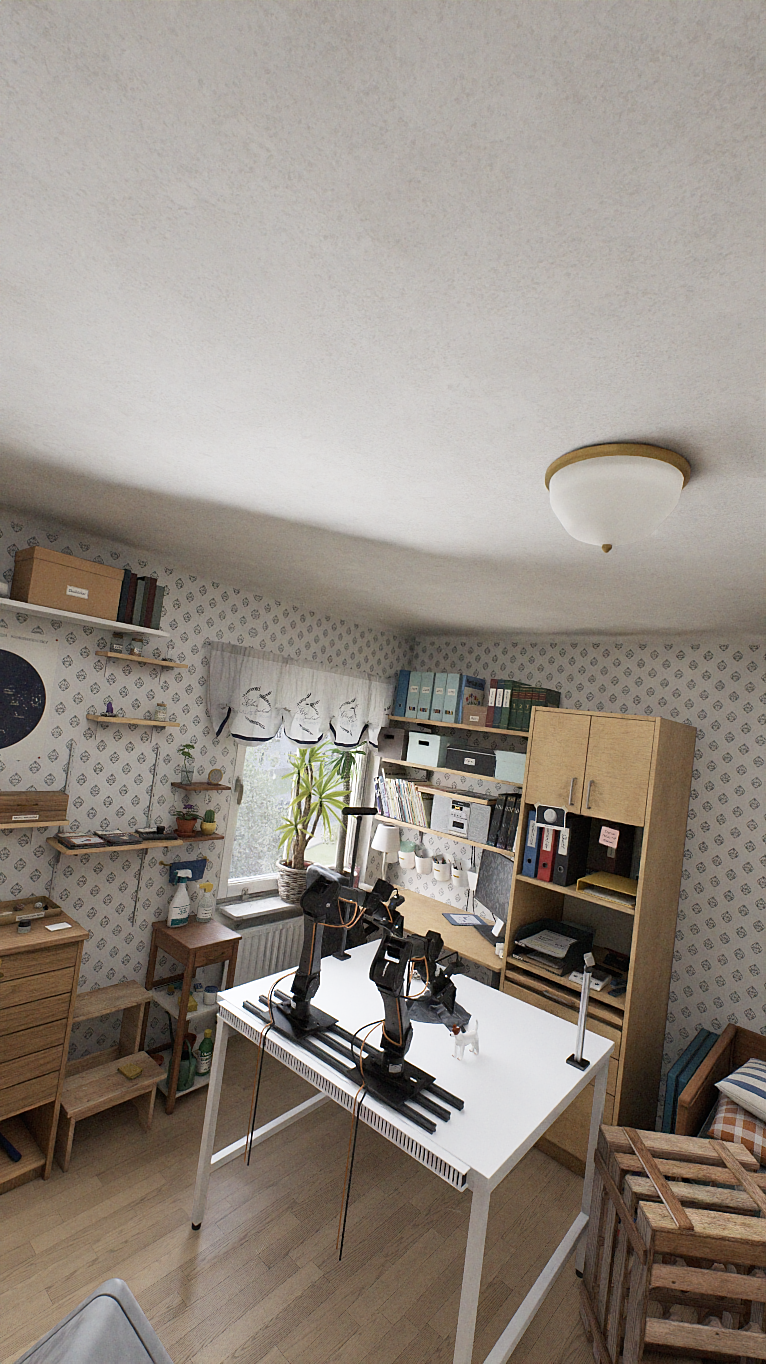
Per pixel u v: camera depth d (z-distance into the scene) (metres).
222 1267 1.927
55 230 0.836
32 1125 2.285
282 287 0.892
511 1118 1.616
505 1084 1.769
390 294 0.878
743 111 0.572
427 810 3.723
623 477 1.228
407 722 4.209
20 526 2.325
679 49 0.528
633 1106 2.587
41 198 0.783
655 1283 1.545
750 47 0.520
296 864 3.414
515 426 1.209
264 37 0.560
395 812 3.854
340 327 0.968
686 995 2.867
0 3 0.560
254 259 0.843
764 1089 2.105
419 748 3.726
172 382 1.207
